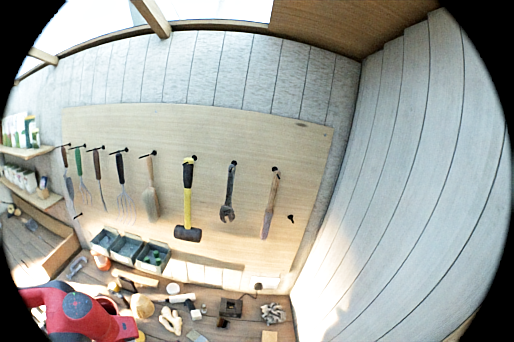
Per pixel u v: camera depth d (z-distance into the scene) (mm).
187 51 468
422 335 139
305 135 564
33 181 566
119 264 817
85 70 448
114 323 248
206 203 656
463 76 126
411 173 286
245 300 819
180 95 524
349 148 566
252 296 841
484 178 113
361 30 329
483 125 108
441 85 185
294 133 562
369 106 450
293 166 603
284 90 523
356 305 361
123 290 674
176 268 814
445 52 148
